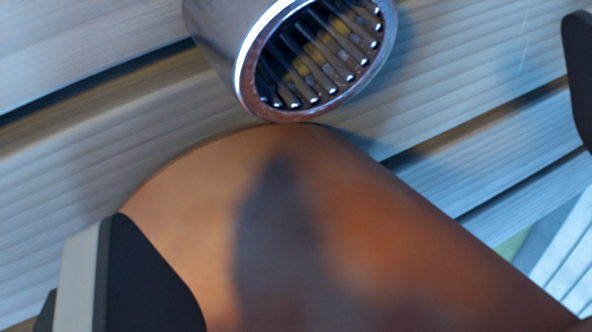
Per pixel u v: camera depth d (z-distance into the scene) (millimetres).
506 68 192
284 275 109
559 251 2450
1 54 96
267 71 118
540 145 262
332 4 119
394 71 161
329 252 111
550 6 178
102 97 122
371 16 109
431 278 107
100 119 121
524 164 269
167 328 62
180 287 73
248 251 114
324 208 121
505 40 179
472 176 244
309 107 115
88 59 108
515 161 259
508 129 229
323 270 108
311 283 106
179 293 71
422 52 161
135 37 110
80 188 132
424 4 146
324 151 141
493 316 100
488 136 224
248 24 92
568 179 330
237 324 104
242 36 93
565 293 2519
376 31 109
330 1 119
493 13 164
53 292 63
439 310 100
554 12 182
